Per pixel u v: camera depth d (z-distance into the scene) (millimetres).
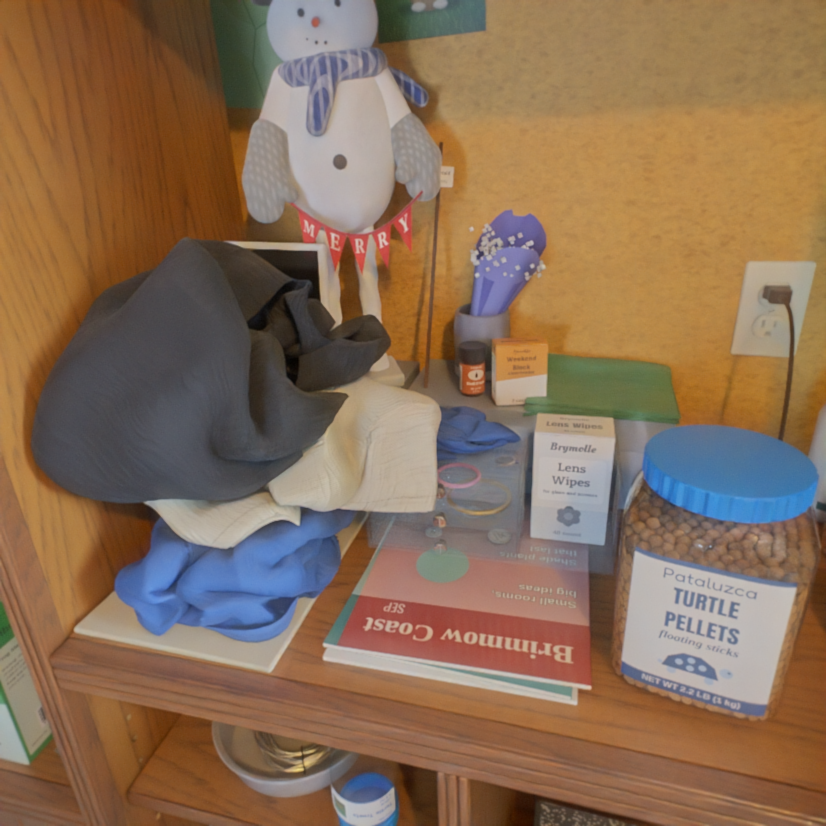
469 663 527
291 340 611
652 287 784
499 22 713
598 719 489
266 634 561
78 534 599
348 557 681
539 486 648
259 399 532
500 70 731
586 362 807
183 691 539
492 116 753
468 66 738
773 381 792
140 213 647
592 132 732
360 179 684
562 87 722
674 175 728
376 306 787
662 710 494
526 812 1105
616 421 697
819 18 641
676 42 678
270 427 517
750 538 465
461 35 728
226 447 512
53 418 512
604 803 459
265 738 726
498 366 717
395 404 592
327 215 705
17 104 507
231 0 776
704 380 813
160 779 705
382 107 677
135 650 574
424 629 564
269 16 638
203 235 752
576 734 478
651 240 762
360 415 611
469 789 500
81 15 561
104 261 605
